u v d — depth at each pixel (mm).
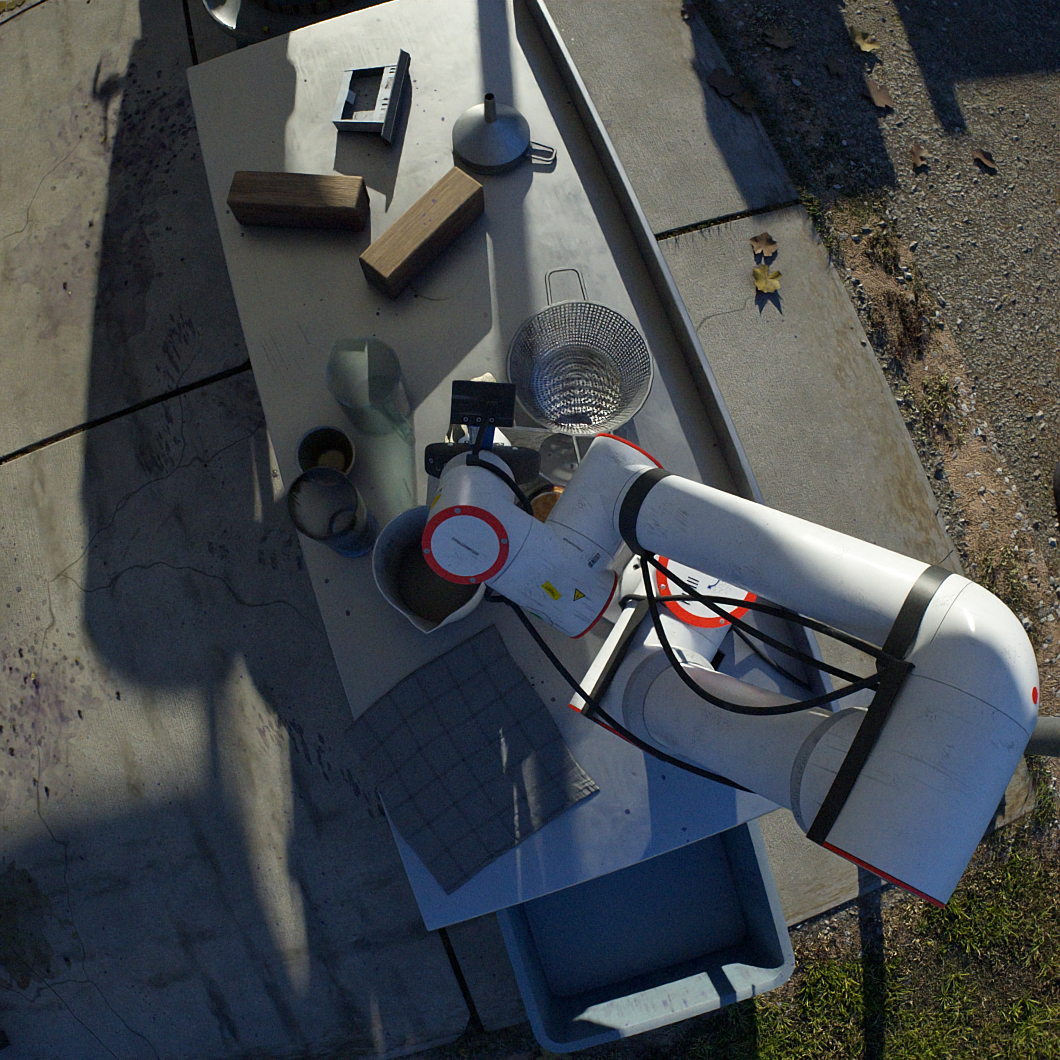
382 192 1295
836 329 2179
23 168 2260
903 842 553
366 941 1889
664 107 2298
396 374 1240
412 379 1239
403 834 1117
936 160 2288
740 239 2223
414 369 1242
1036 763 1978
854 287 2210
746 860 1781
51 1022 1815
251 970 1868
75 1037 1811
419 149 1311
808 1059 1834
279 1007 1852
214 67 1344
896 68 2352
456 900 1107
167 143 2268
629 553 1196
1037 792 1948
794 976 1881
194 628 2019
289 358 1243
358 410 1230
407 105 1327
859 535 2080
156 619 2021
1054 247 2247
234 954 1874
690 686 759
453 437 1194
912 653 635
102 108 2297
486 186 1299
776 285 2181
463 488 826
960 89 2346
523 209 1292
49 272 2192
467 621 1177
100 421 2117
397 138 1315
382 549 1052
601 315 1260
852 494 2098
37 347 2149
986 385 2161
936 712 581
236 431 2110
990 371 2167
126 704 1981
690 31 2355
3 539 2051
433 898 1107
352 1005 1858
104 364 2141
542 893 1110
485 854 1118
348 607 1178
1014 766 577
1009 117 2333
